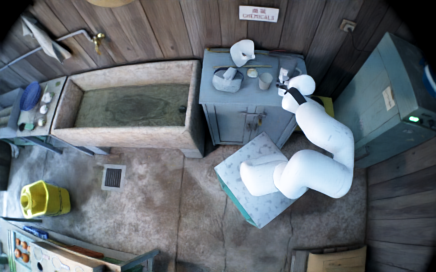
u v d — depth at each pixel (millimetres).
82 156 2120
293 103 705
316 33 988
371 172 1719
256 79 1176
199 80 1404
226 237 1827
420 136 850
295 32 1025
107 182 2024
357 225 1717
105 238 1910
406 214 1104
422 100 613
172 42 1219
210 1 882
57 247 1145
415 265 838
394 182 1322
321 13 826
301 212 1810
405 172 1174
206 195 1919
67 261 980
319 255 1514
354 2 662
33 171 2165
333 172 441
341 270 1320
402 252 1044
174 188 1957
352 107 1314
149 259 1664
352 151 468
